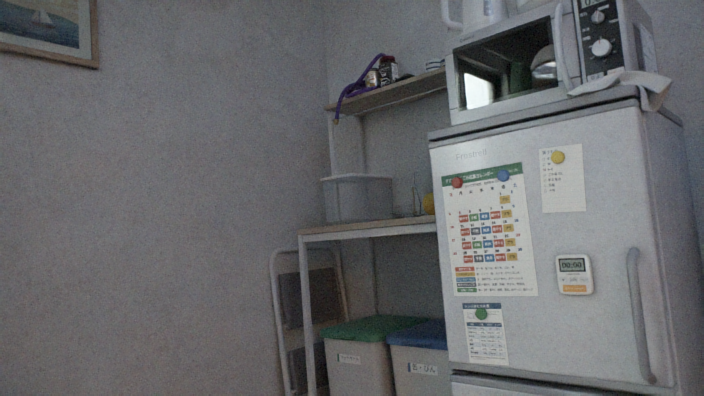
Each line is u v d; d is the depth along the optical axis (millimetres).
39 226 1404
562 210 1057
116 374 1509
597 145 1015
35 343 1363
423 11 2017
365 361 1702
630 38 1105
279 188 2073
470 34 1332
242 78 1999
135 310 1574
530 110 1106
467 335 1200
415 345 1528
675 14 1439
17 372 1325
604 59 1109
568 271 1033
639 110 989
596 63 1120
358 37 2248
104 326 1500
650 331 946
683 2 1426
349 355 1750
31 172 1405
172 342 1652
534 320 1094
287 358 1998
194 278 1738
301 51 2267
